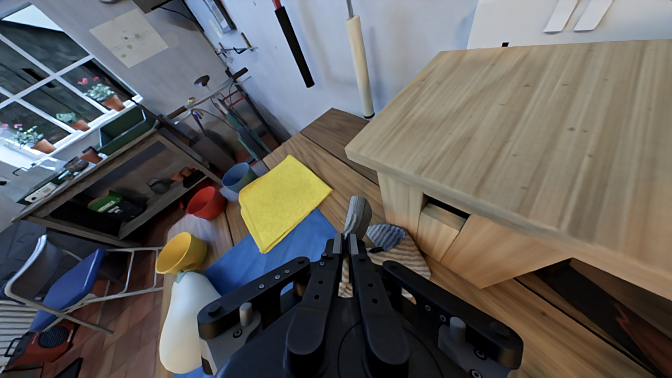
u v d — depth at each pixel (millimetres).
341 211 310
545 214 68
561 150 80
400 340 51
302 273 100
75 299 1083
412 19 240
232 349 62
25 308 1454
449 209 238
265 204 380
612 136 76
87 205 1849
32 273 978
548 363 144
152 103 1769
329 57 435
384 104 397
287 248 299
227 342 65
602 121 81
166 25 1572
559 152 80
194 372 229
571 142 81
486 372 54
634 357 132
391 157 113
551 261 94
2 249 1395
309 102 737
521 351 54
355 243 131
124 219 1860
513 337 58
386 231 239
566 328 152
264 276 92
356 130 443
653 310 141
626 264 54
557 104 95
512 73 123
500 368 55
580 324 154
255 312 78
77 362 1257
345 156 396
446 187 89
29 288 951
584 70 103
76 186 1388
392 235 235
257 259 306
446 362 52
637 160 68
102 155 1517
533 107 100
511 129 96
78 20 1300
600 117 83
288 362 50
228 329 70
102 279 1614
